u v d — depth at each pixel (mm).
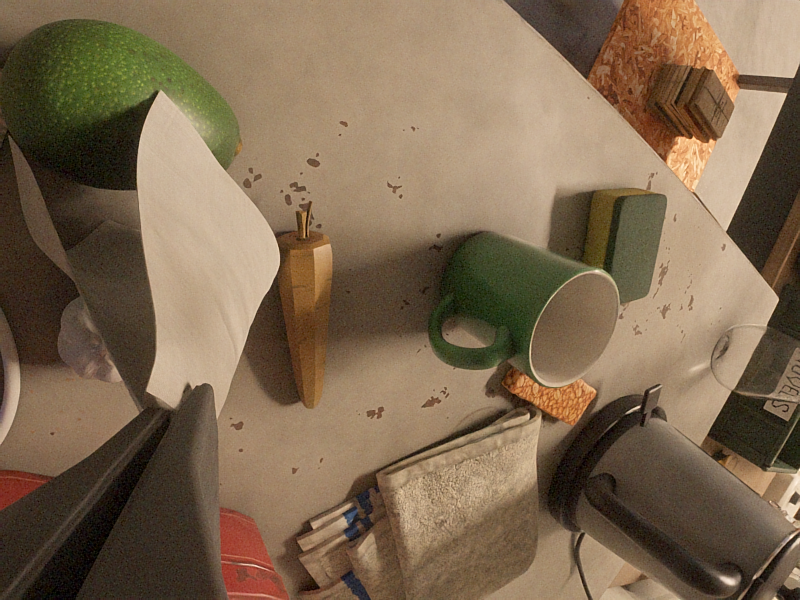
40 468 265
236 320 155
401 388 376
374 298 336
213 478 88
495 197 355
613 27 1232
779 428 727
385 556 403
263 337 307
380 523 395
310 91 268
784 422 729
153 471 67
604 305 320
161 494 62
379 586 414
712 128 1333
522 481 447
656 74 1353
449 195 336
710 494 430
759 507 413
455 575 452
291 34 252
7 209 216
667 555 369
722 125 1342
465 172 336
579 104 363
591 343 328
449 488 407
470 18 297
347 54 270
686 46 1378
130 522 56
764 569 369
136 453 72
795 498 1292
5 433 242
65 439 267
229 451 324
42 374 249
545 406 450
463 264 338
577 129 371
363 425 371
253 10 238
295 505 368
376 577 405
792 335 751
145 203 137
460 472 410
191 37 230
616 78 1282
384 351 356
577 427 517
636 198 383
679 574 359
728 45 1820
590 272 286
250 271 191
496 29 308
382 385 366
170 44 226
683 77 1292
